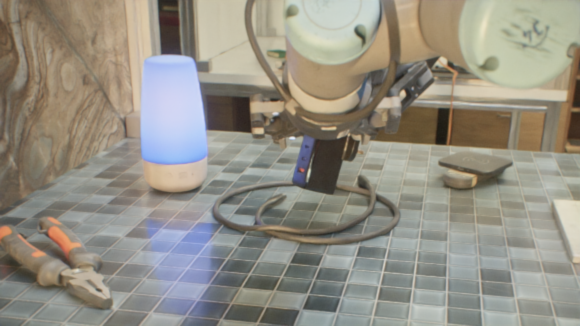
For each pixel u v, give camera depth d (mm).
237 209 903
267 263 756
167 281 710
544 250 806
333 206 922
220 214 866
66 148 1020
